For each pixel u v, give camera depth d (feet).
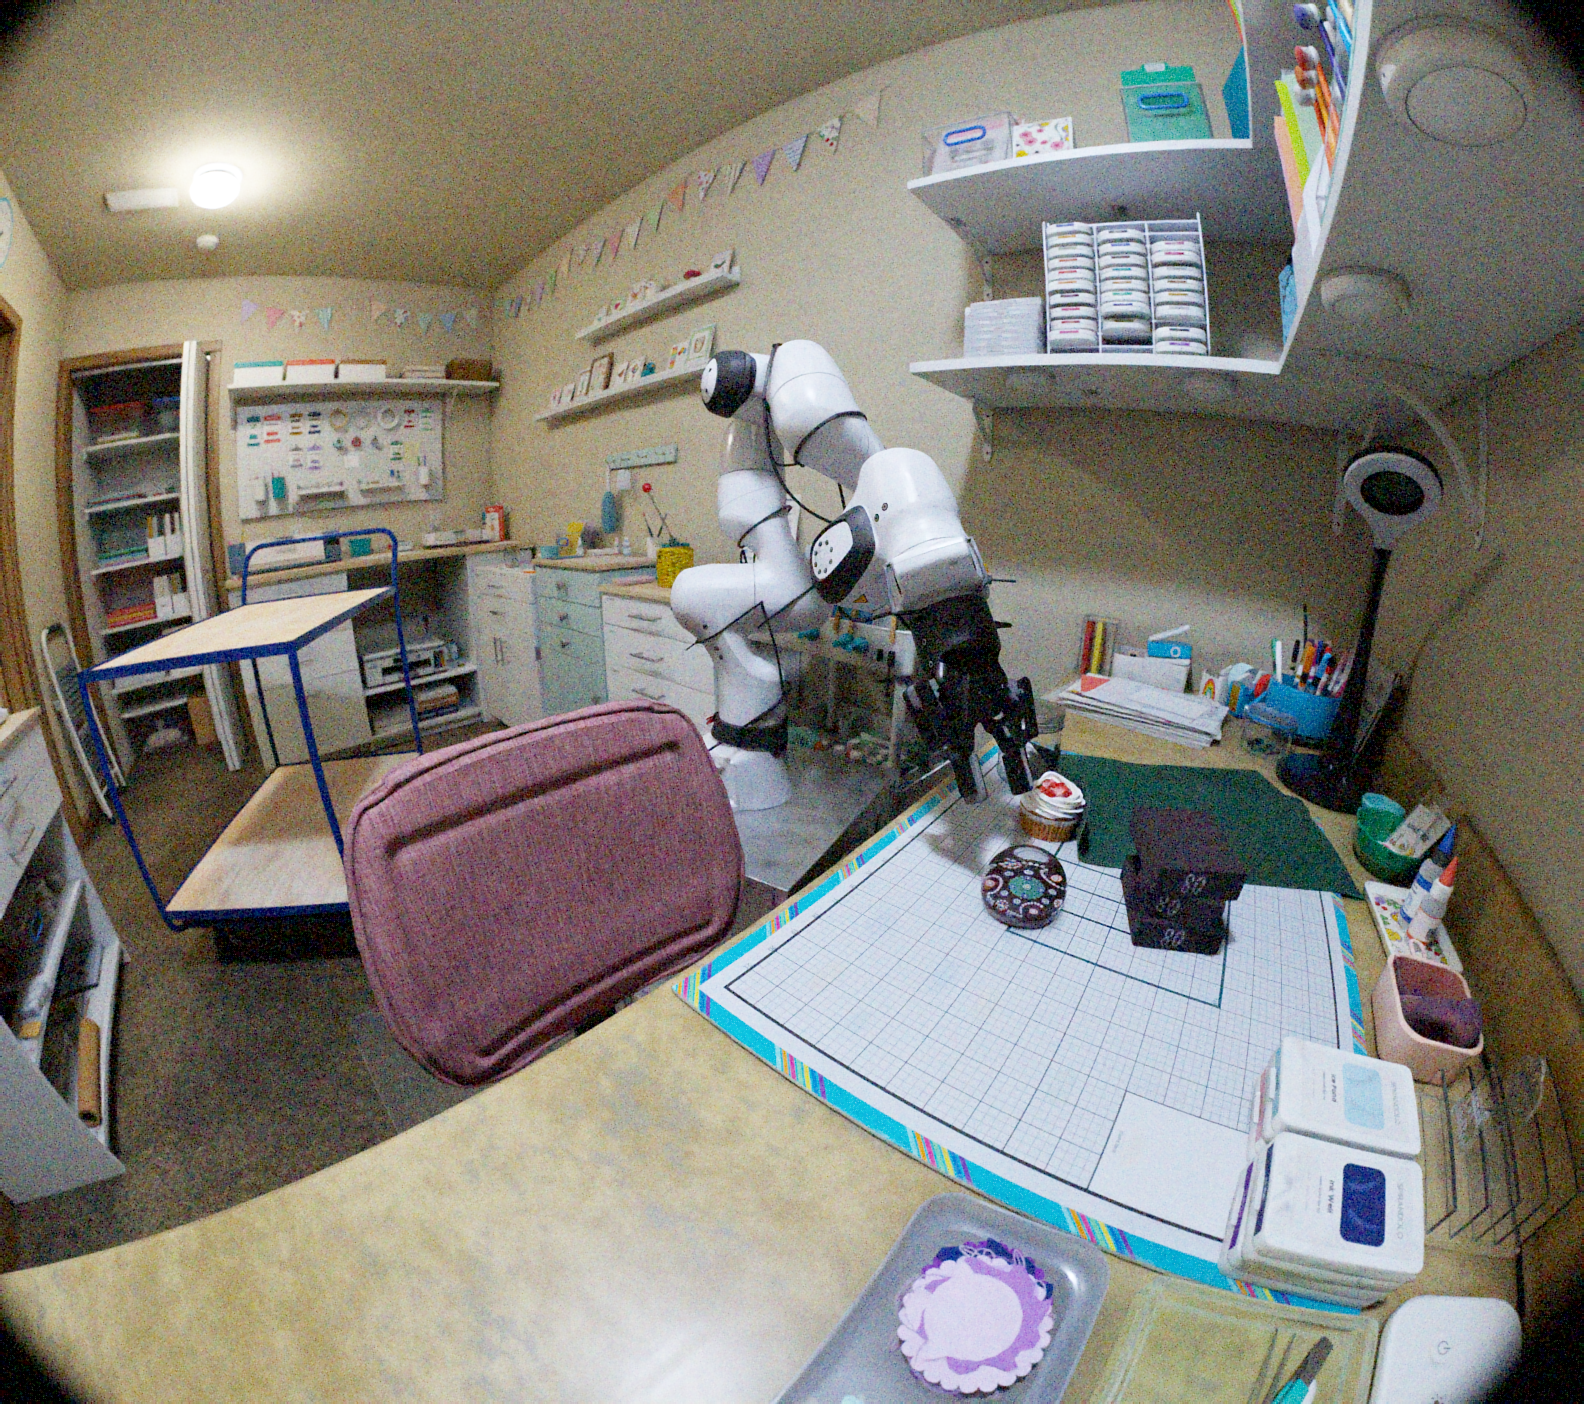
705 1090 0.902
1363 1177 0.368
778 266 4.799
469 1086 1.409
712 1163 0.752
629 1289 0.517
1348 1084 0.539
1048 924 1.312
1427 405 1.394
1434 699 1.465
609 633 5.766
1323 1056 0.617
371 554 8.252
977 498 4.176
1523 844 0.686
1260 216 1.980
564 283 7.196
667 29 2.939
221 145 2.460
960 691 1.511
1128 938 1.220
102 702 5.162
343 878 3.588
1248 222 2.095
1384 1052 0.644
